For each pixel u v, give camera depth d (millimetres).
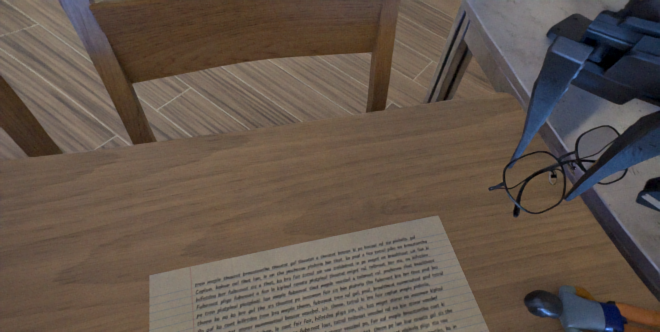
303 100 1517
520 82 577
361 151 479
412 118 513
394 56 1686
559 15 663
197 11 577
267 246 406
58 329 354
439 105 528
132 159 448
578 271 419
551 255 426
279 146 473
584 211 458
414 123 508
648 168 509
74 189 423
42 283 373
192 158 454
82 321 358
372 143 486
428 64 1677
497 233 434
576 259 426
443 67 787
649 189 299
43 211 408
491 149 495
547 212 453
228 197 432
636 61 234
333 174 458
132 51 590
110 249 393
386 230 425
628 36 237
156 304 368
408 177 464
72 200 417
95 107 1419
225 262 393
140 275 382
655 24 228
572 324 368
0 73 1458
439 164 477
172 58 623
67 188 423
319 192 444
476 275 407
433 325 377
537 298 373
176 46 609
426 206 445
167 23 575
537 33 636
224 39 629
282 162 461
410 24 1803
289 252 403
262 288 383
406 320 378
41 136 654
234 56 661
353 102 1532
